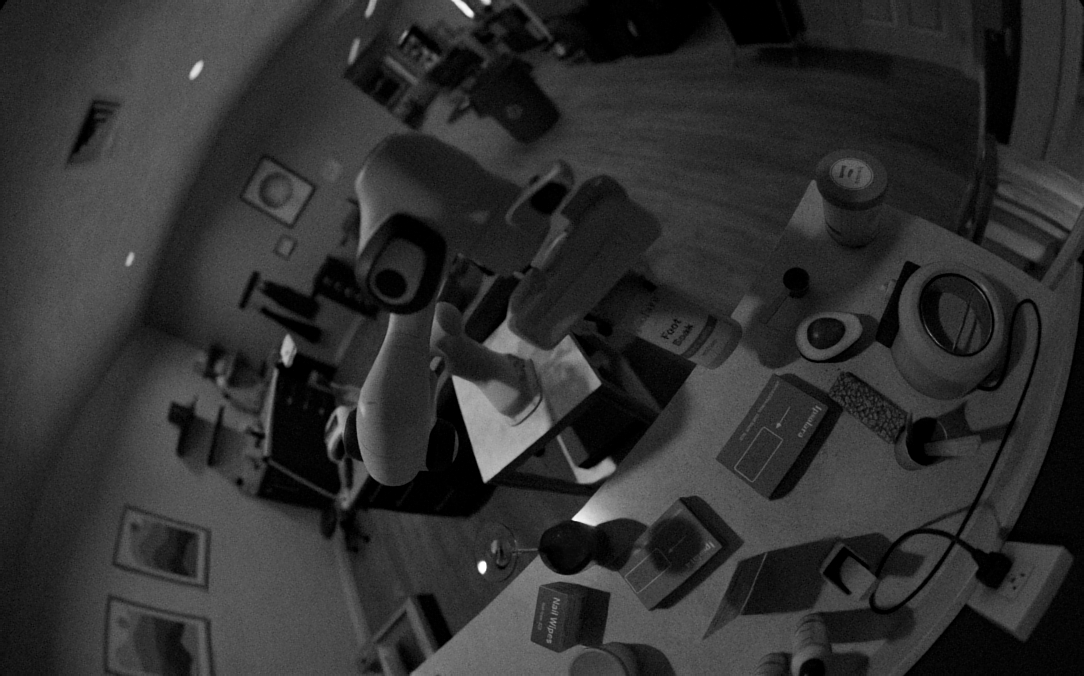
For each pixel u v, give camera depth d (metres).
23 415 0.557
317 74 2.712
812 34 1.438
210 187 2.642
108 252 1.300
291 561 2.259
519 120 3.069
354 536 2.751
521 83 2.786
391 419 0.434
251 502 2.422
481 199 0.299
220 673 1.070
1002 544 0.136
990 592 0.106
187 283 2.913
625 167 2.257
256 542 2.146
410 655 1.610
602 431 1.371
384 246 0.294
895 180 1.053
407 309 0.343
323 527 2.497
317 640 1.814
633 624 0.457
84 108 0.446
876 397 0.354
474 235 0.310
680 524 0.455
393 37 7.698
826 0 1.115
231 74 1.760
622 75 2.809
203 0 0.737
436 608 1.825
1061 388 0.120
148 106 0.954
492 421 1.106
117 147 0.873
